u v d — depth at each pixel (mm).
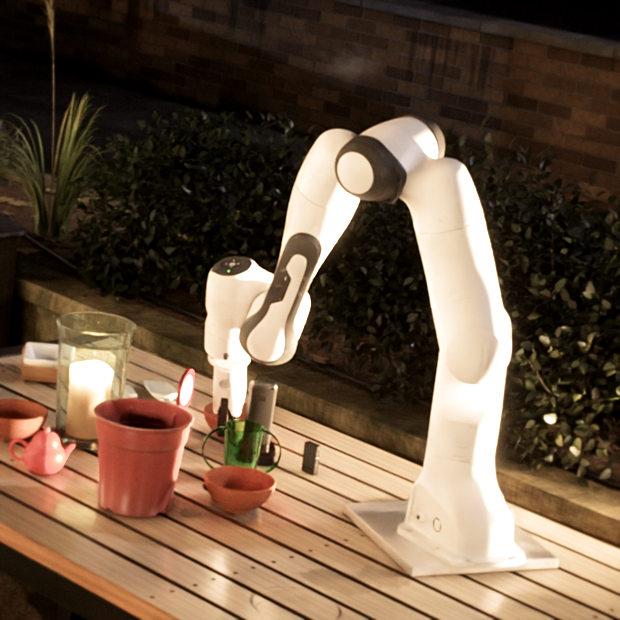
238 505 3085
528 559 3029
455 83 10598
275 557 2959
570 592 2964
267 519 3110
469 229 2942
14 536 2945
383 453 3505
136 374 3801
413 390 4098
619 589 3000
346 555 2999
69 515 3030
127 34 12480
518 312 3793
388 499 3270
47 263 5003
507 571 3026
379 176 2919
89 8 12718
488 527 2987
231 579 2860
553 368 4579
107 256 4673
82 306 4613
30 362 3656
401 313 4175
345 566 2955
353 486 3312
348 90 11166
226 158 4634
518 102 10306
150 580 2817
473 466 3028
